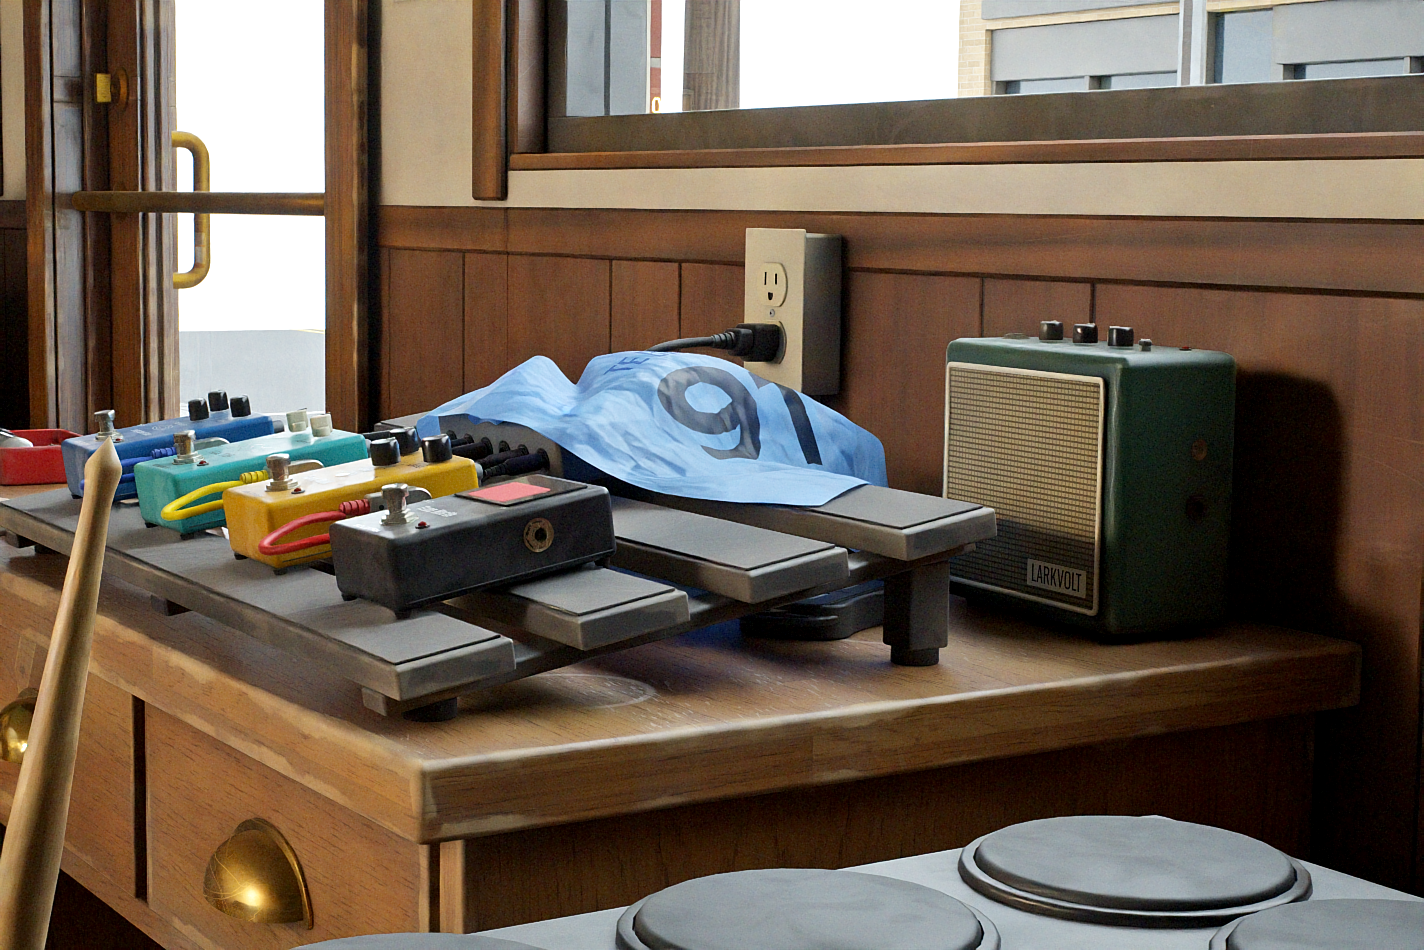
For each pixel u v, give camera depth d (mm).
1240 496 1294
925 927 705
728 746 1006
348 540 1069
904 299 1538
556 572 1101
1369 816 1228
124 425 2995
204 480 1278
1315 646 1209
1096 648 1195
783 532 1193
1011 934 725
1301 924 714
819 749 1033
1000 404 1268
